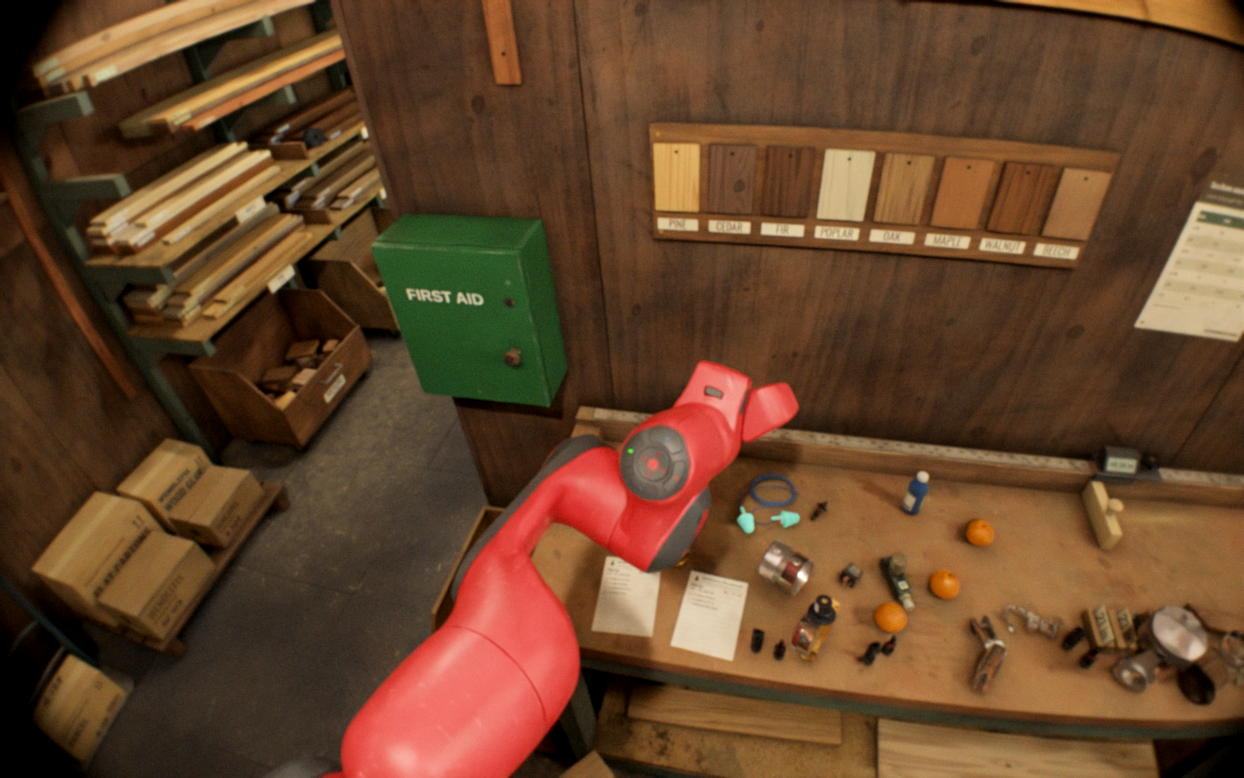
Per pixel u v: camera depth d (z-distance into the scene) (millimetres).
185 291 2058
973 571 1082
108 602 1764
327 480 2490
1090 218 892
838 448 1248
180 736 1686
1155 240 906
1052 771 1307
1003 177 885
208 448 2486
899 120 886
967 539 1135
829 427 1315
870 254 1037
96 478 2037
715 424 646
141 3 1932
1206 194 836
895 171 917
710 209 1021
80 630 1949
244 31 2077
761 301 1143
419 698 366
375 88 1014
